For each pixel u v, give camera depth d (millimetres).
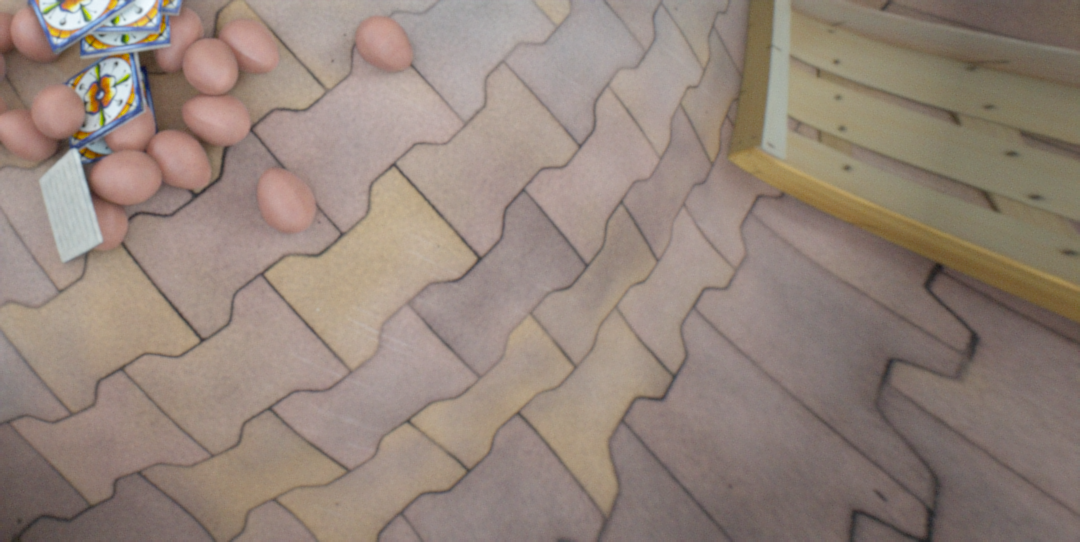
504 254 659
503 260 656
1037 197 633
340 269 666
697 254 601
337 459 545
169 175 673
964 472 523
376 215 692
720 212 624
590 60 762
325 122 744
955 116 682
